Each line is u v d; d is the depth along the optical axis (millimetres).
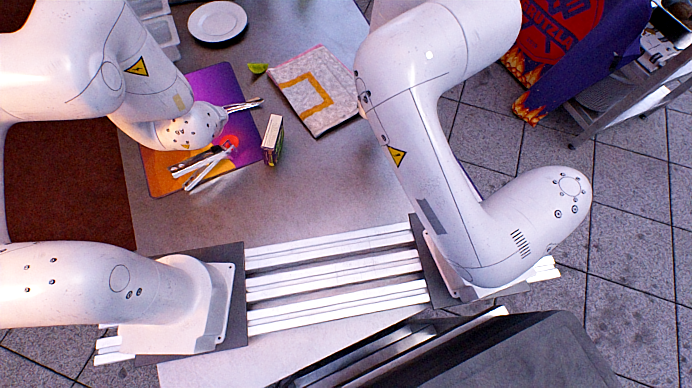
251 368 525
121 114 431
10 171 1632
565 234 301
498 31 269
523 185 313
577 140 1671
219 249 557
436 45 247
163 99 422
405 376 421
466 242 272
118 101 318
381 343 1210
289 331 548
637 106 1636
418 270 554
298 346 539
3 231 319
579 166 1695
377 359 852
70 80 271
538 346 373
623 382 1291
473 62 273
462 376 359
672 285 1450
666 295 1432
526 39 1712
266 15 865
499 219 288
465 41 259
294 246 567
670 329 1375
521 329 386
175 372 521
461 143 1744
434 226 287
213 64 791
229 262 548
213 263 542
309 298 570
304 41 827
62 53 267
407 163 268
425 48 244
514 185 320
